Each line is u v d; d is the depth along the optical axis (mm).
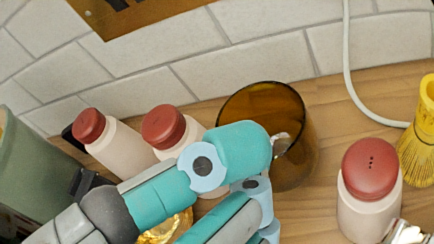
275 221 162
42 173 348
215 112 392
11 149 308
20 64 361
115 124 336
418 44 277
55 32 313
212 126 384
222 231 121
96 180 345
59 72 374
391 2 242
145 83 385
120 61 352
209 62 344
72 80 387
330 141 308
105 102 425
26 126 356
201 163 126
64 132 419
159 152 284
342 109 319
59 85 397
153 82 382
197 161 126
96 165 441
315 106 335
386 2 244
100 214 108
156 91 397
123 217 110
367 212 185
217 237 118
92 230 104
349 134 302
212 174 126
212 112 394
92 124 310
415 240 142
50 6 280
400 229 152
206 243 115
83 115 322
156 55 341
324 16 274
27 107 451
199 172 125
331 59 321
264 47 318
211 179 126
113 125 334
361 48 301
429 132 187
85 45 331
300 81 360
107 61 353
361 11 261
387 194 171
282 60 332
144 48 332
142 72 369
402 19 256
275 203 302
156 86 389
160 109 273
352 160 179
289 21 285
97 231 105
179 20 297
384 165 168
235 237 123
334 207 274
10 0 263
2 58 349
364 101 311
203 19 294
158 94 402
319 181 293
